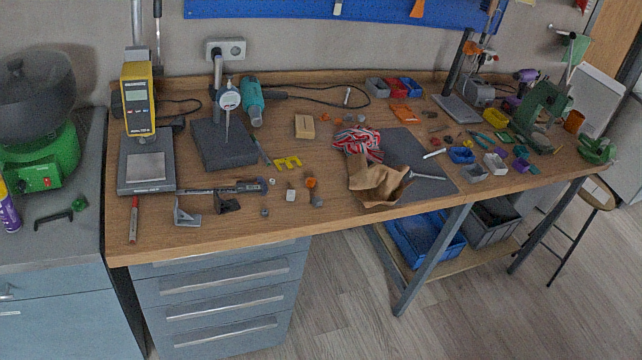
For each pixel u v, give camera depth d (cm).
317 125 128.6
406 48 157.1
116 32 111.0
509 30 169.7
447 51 165.8
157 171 95.2
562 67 204.0
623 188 277.4
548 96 133.3
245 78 131.3
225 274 102.7
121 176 92.5
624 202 281.1
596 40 268.2
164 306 106.2
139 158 97.6
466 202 117.5
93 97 122.2
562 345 178.1
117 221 85.7
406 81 162.3
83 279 90.4
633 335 185.8
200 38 123.9
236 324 127.3
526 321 188.0
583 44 184.0
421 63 165.5
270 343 148.8
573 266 224.4
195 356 135.3
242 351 145.5
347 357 162.0
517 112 150.6
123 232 83.8
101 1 102.5
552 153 145.5
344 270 197.7
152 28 115.1
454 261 187.3
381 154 121.5
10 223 78.6
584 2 163.3
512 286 205.4
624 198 277.1
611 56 258.7
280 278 117.1
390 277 198.8
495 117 150.3
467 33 139.5
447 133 139.9
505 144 142.6
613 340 182.4
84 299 95.7
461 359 167.6
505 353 172.1
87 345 111.6
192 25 119.7
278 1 123.3
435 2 144.0
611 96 196.9
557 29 180.5
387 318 180.0
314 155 116.4
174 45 122.0
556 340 180.3
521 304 196.4
